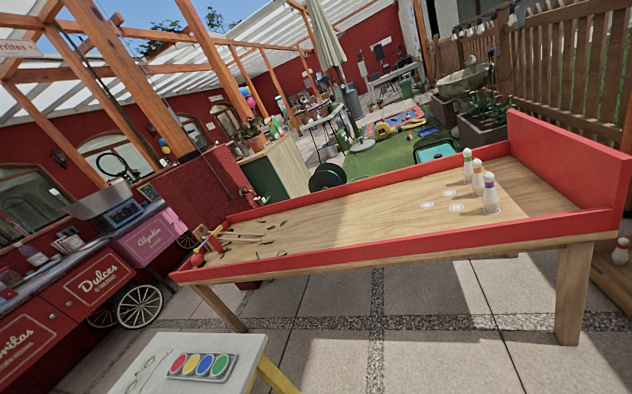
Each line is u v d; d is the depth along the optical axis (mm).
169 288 2258
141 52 4513
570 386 741
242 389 609
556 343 841
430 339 1019
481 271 1191
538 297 988
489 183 699
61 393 1711
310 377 1089
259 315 1565
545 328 891
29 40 2369
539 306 959
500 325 959
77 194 5749
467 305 1077
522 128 825
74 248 1907
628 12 1003
